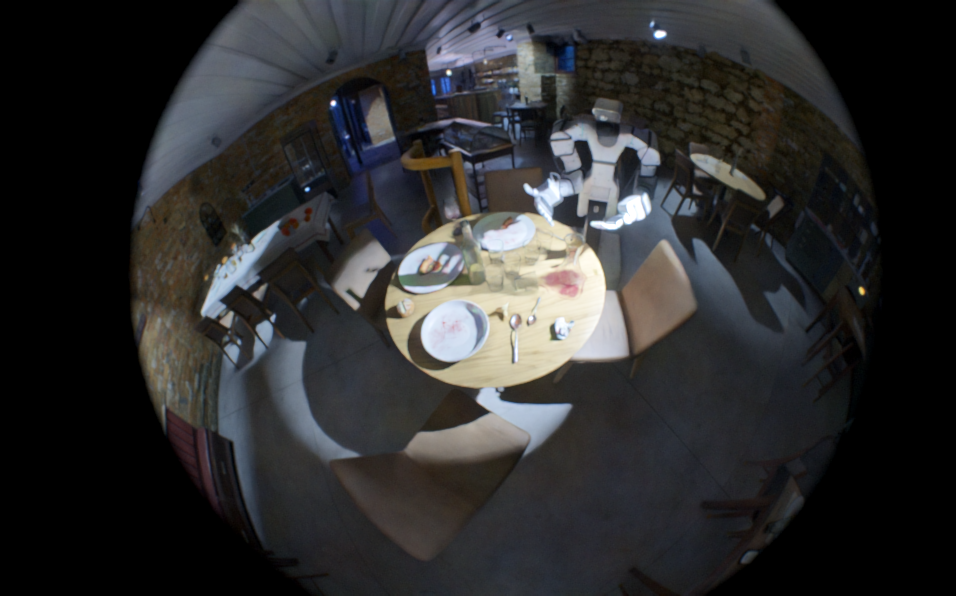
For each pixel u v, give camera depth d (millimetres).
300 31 658
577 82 4331
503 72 6995
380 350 1602
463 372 732
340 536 508
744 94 1479
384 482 491
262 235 1820
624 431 1075
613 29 2480
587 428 1134
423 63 3455
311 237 1749
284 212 3311
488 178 1631
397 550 555
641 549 464
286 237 1609
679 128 2999
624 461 943
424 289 984
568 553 572
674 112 2879
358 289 1189
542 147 4443
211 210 1667
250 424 917
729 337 1317
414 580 380
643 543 495
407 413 1266
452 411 884
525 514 802
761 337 1203
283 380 1340
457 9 1698
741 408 897
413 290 978
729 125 2081
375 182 4135
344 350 1599
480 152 2093
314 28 764
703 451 815
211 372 1009
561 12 1943
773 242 2010
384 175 4343
